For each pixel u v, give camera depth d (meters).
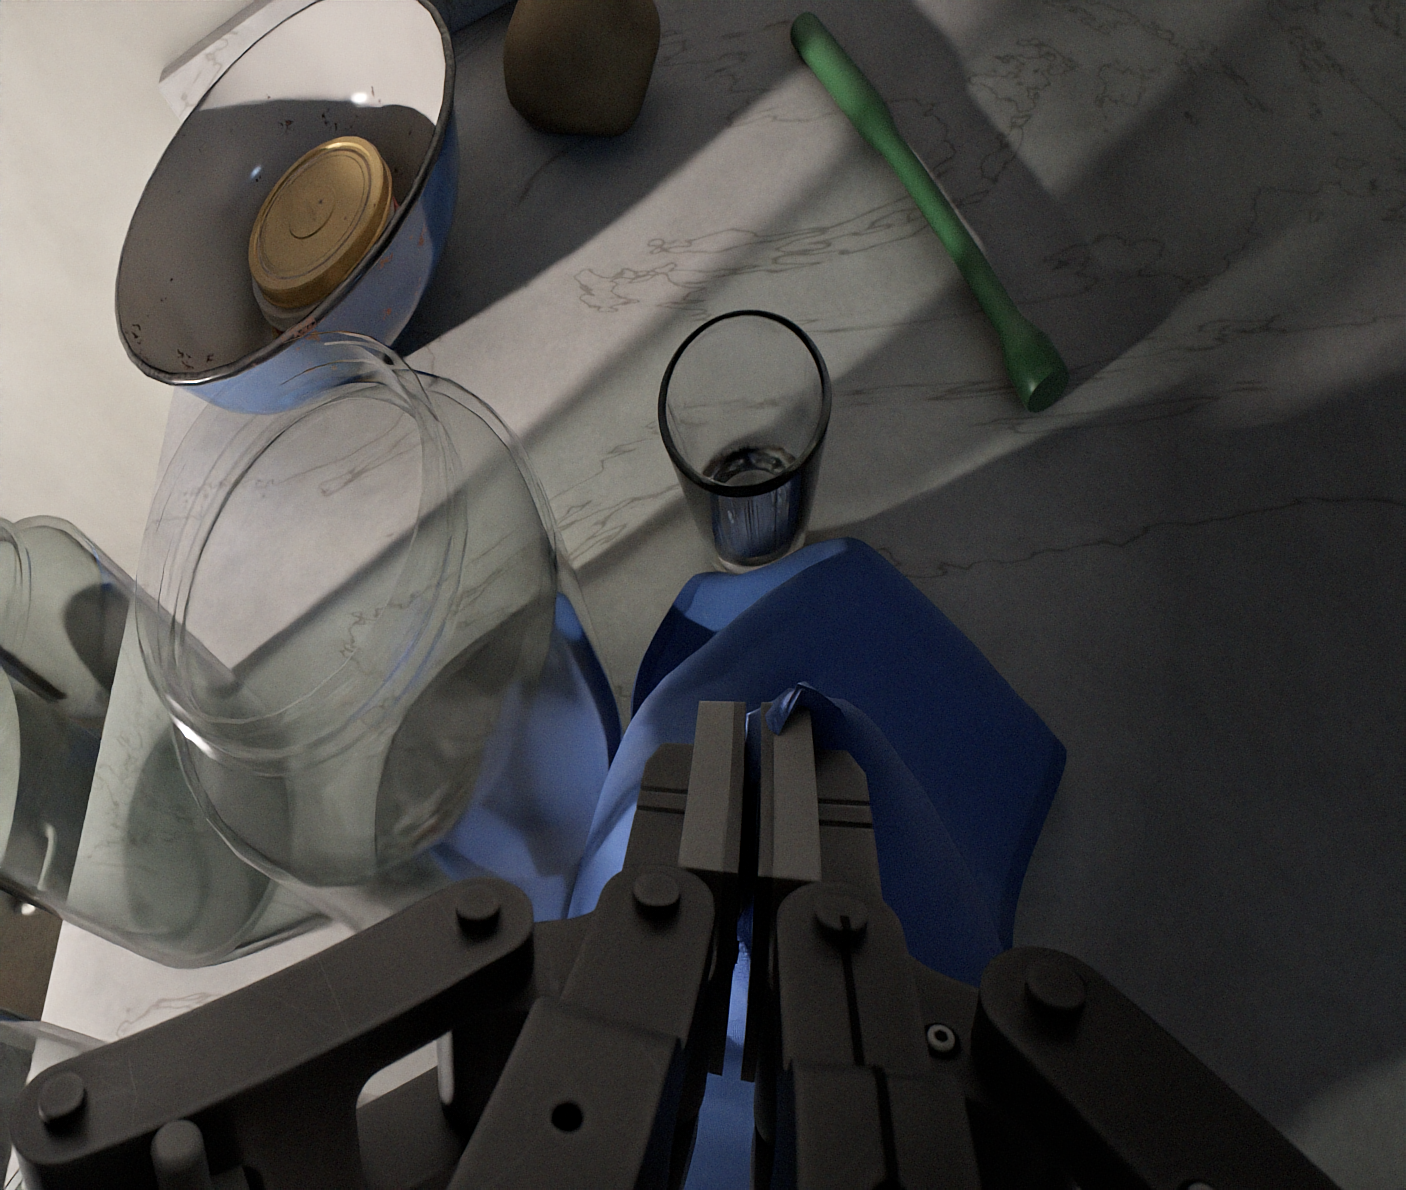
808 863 0.061
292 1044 0.070
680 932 0.062
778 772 0.073
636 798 0.128
